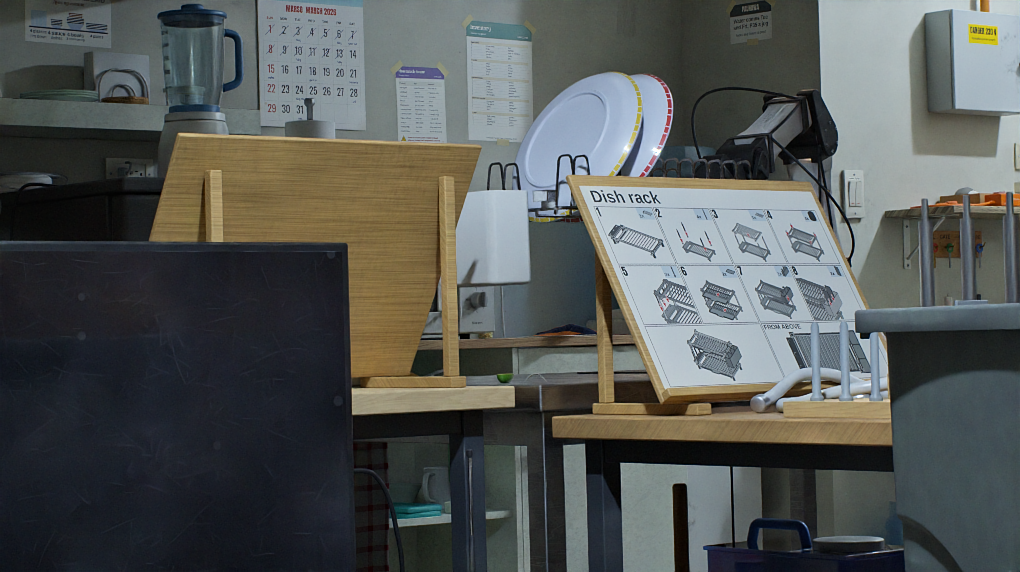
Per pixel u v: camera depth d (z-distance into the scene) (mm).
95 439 2422
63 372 2401
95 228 4653
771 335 3043
